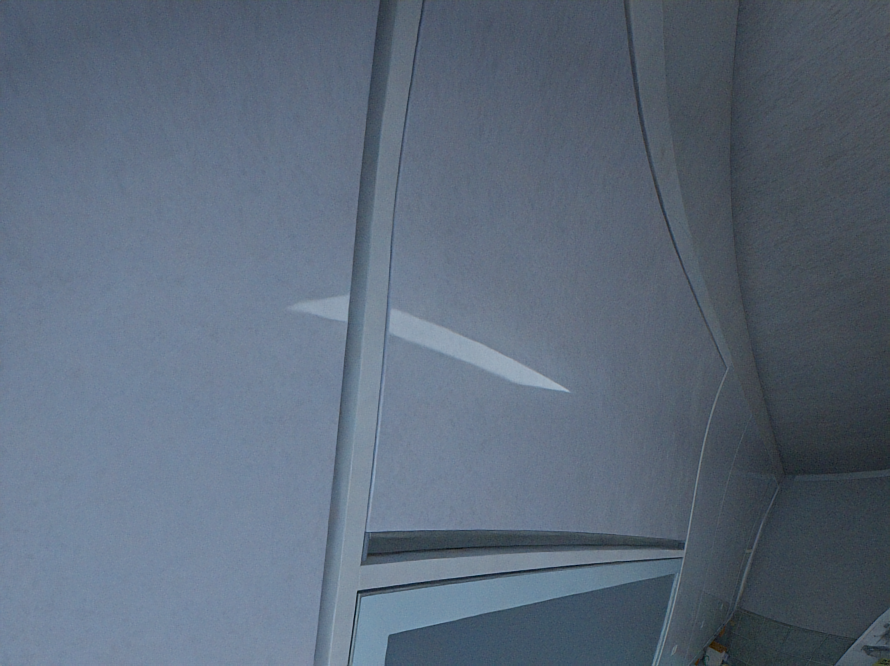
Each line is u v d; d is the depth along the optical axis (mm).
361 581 305
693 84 355
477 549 389
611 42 250
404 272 230
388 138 189
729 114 406
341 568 292
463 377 289
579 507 442
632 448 492
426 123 197
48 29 123
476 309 271
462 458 317
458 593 367
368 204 202
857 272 621
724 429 808
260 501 245
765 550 2388
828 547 2172
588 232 306
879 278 641
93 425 183
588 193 289
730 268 572
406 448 285
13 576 189
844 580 2152
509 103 222
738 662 2658
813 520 2195
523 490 372
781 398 1072
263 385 219
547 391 348
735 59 375
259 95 154
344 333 230
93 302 157
